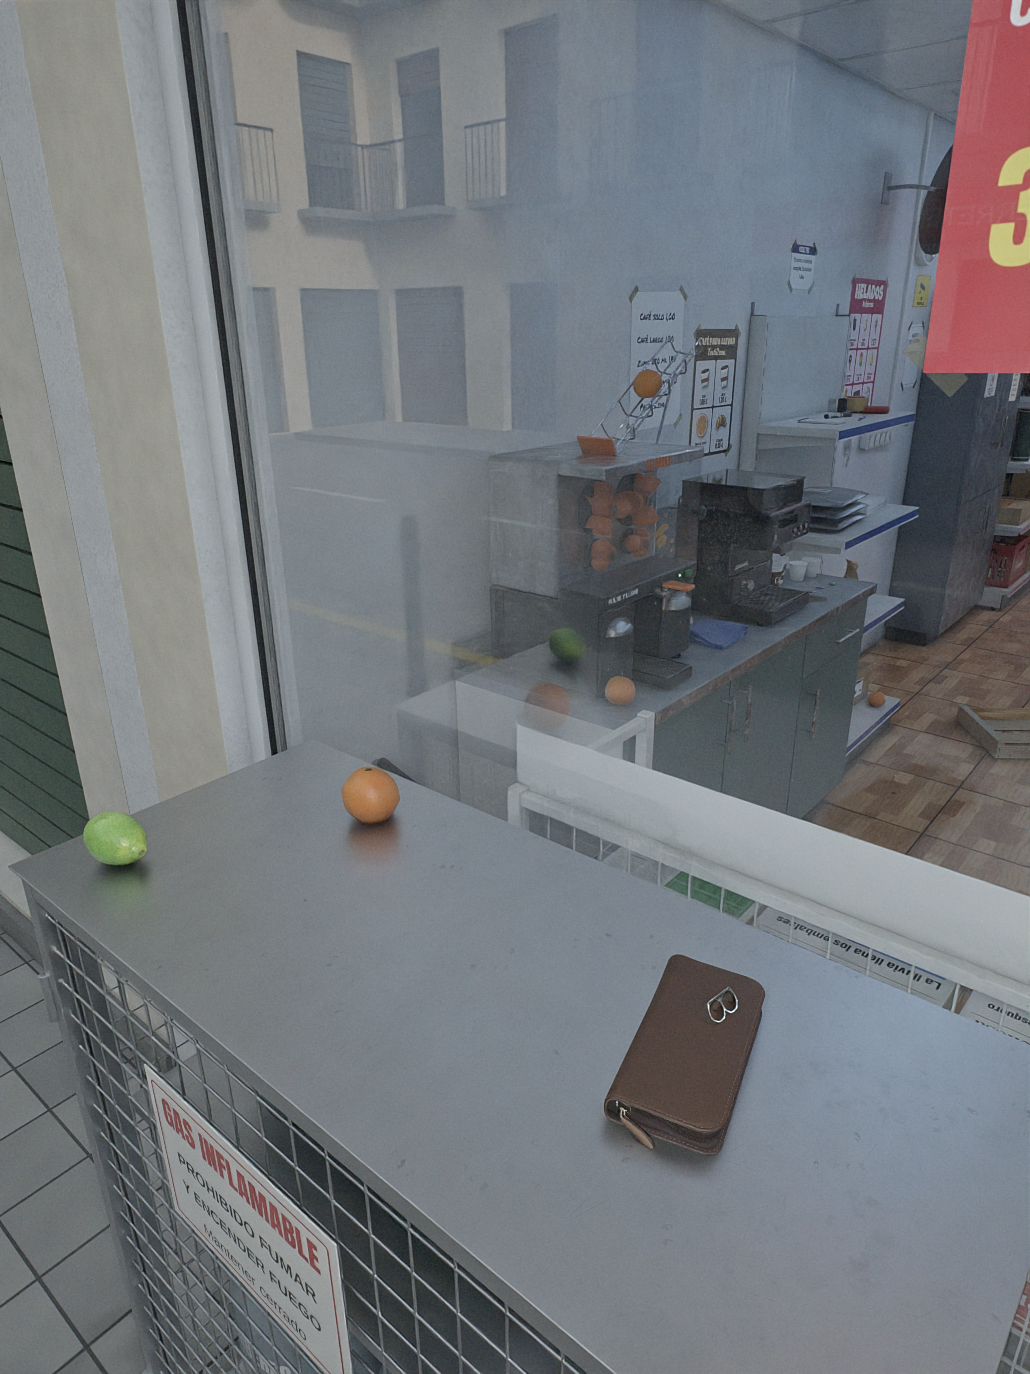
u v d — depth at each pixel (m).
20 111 1.396
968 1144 0.685
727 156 2.844
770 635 2.617
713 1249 0.610
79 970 1.056
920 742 3.953
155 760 1.773
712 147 2.770
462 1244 0.616
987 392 4.661
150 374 1.375
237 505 1.429
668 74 2.522
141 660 1.683
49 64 1.308
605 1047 0.782
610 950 0.903
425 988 0.855
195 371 1.371
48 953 1.087
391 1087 0.744
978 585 5.504
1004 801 3.460
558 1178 0.663
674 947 0.906
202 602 1.475
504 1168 0.671
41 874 1.044
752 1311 0.572
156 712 1.707
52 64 1.303
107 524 1.612
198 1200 0.975
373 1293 0.970
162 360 1.342
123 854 1.031
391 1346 0.919
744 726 2.586
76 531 1.702
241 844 1.099
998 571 5.712
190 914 0.969
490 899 0.986
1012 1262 0.599
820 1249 0.609
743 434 3.334
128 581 1.624
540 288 2.325
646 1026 0.769
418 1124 0.709
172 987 0.861
